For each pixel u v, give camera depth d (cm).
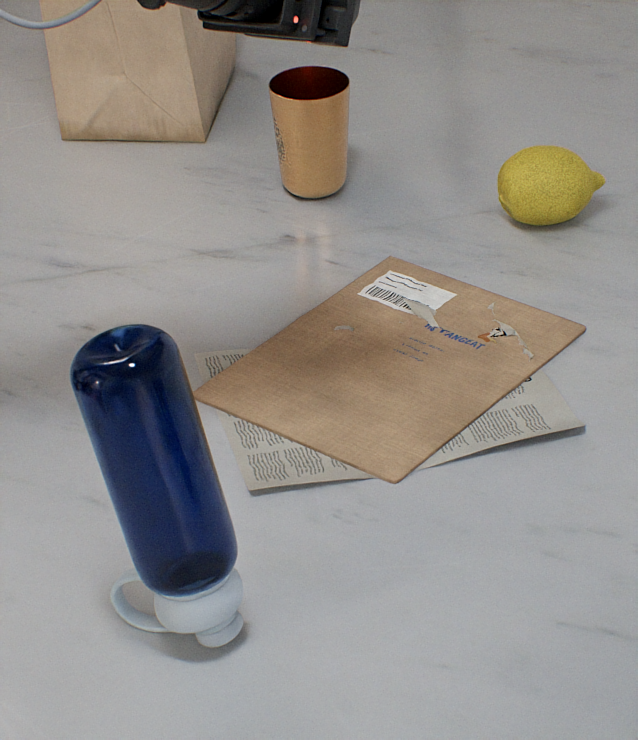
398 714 146.0
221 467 171.1
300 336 186.2
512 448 171.6
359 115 222.4
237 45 238.4
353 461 170.4
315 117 200.9
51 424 177.1
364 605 156.0
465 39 237.3
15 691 149.5
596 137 216.3
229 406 177.6
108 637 154.0
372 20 242.6
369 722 145.5
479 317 187.6
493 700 146.8
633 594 155.7
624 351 182.9
